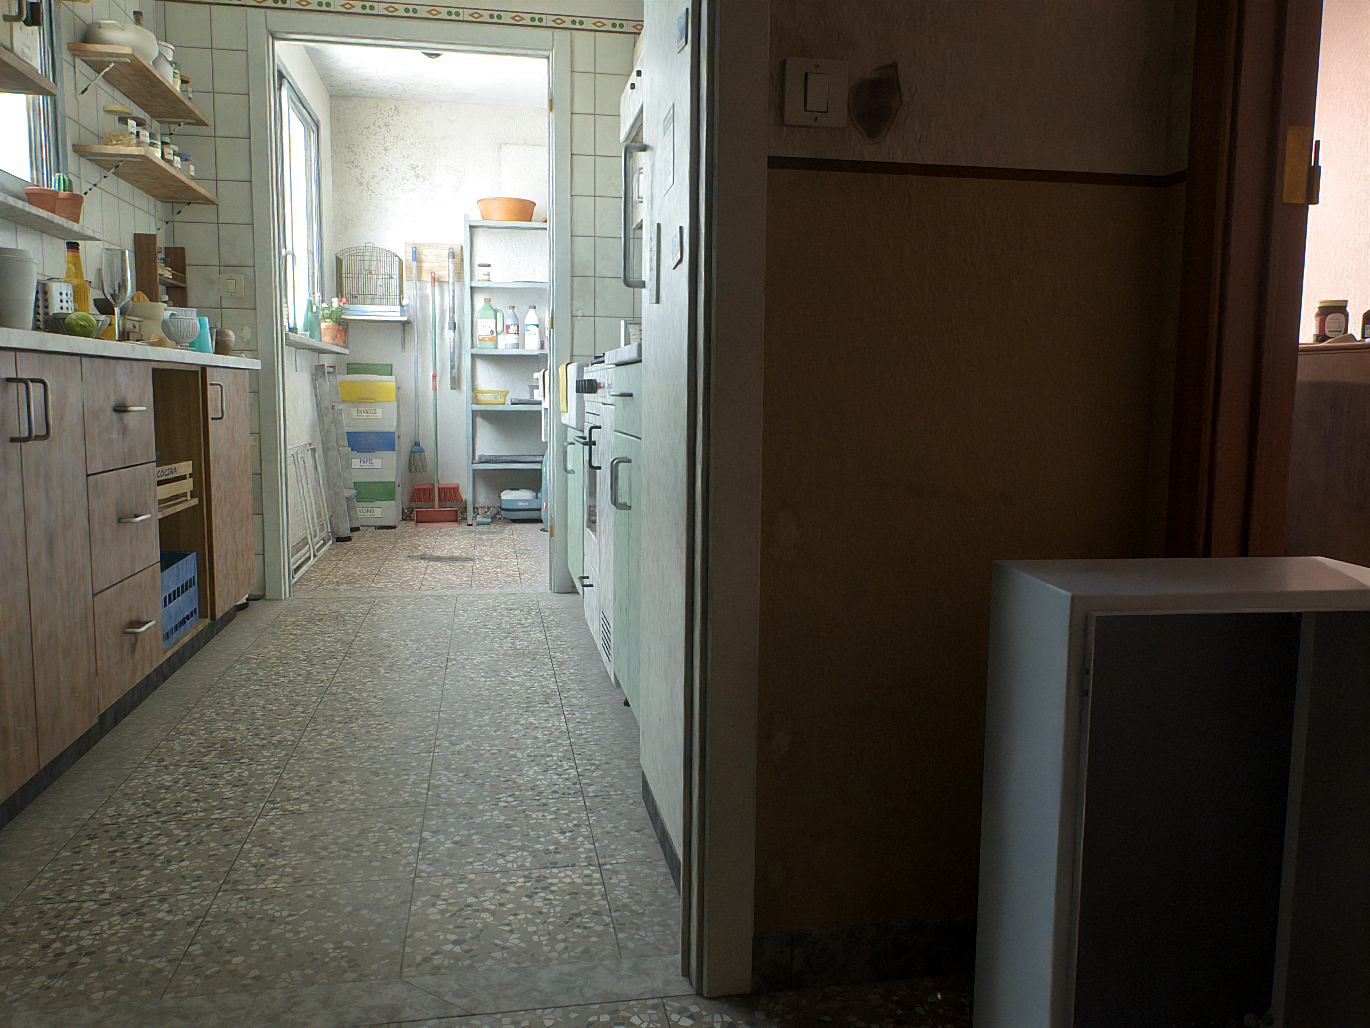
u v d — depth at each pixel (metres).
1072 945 1.039
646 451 1.899
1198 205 1.293
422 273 6.179
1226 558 1.210
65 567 1.997
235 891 1.653
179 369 2.836
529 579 4.398
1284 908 1.281
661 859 1.780
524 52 3.908
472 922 1.564
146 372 2.482
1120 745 1.223
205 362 2.857
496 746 2.336
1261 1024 1.297
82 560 2.080
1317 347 2.614
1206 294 1.281
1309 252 4.644
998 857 1.175
